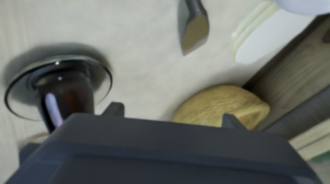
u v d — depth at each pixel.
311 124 0.536
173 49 0.329
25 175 0.084
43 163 0.083
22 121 0.319
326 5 0.096
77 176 0.073
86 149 0.083
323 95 0.508
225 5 0.302
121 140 0.087
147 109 0.454
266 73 0.584
